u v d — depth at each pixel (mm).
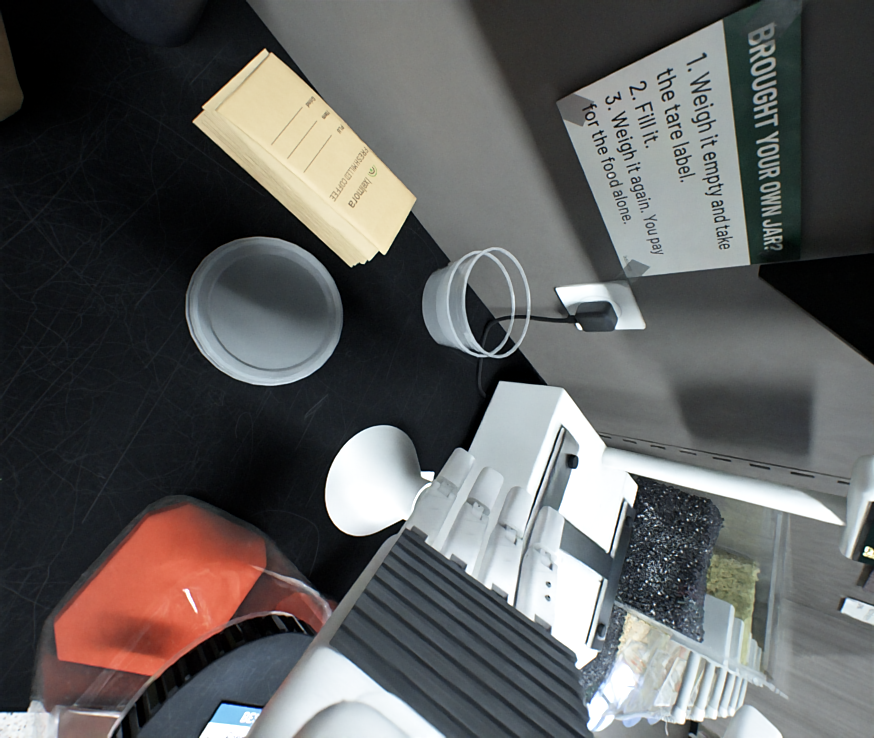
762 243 295
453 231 452
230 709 170
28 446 237
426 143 361
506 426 491
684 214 303
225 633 181
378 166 348
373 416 420
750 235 294
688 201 293
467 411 532
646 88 243
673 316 411
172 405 289
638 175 293
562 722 98
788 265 298
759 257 306
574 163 313
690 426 598
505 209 388
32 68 231
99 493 262
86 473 257
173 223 284
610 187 311
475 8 252
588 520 538
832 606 1143
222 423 314
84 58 247
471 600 124
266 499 342
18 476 235
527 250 424
